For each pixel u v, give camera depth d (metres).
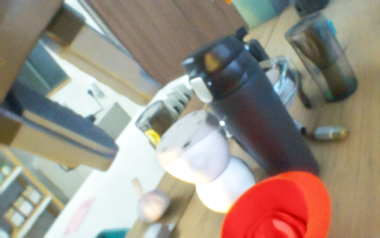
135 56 2.167
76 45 0.107
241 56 0.331
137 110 2.389
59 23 0.099
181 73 2.110
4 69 0.088
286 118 0.360
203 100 0.342
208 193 0.408
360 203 0.318
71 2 2.009
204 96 0.337
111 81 0.121
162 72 2.164
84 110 2.640
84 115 2.681
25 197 2.808
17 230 2.664
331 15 0.734
